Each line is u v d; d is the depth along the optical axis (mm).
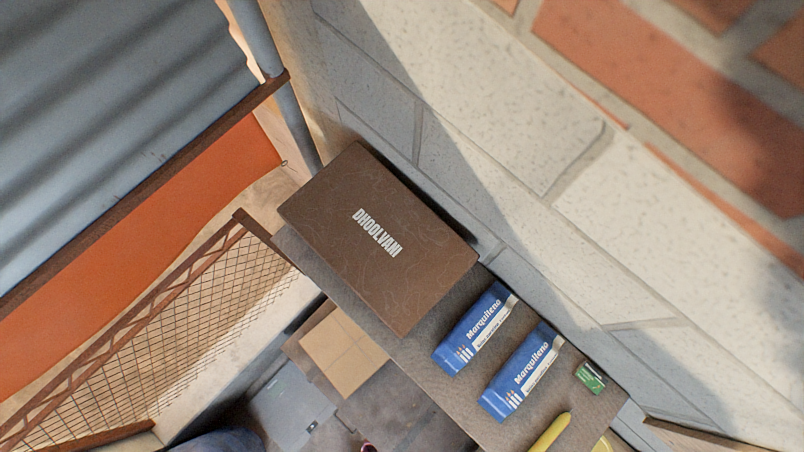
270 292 1691
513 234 644
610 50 302
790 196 286
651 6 259
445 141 576
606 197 413
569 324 763
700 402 607
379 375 1575
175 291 1023
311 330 1548
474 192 633
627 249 453
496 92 416
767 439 544
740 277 362
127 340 989
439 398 793
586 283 587
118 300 899
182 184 845
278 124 1340
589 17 295
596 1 283
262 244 2113
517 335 829
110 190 656
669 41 267
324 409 1880
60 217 627
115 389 1908
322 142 1093
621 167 367
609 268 511
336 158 796
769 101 251
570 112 362
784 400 451
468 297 848
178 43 565
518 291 834
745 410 529
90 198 643
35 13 417
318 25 594
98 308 869
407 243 753
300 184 2068
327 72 702
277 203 2175
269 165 1006
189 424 1561
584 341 772
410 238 756
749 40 235
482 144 510
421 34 434
